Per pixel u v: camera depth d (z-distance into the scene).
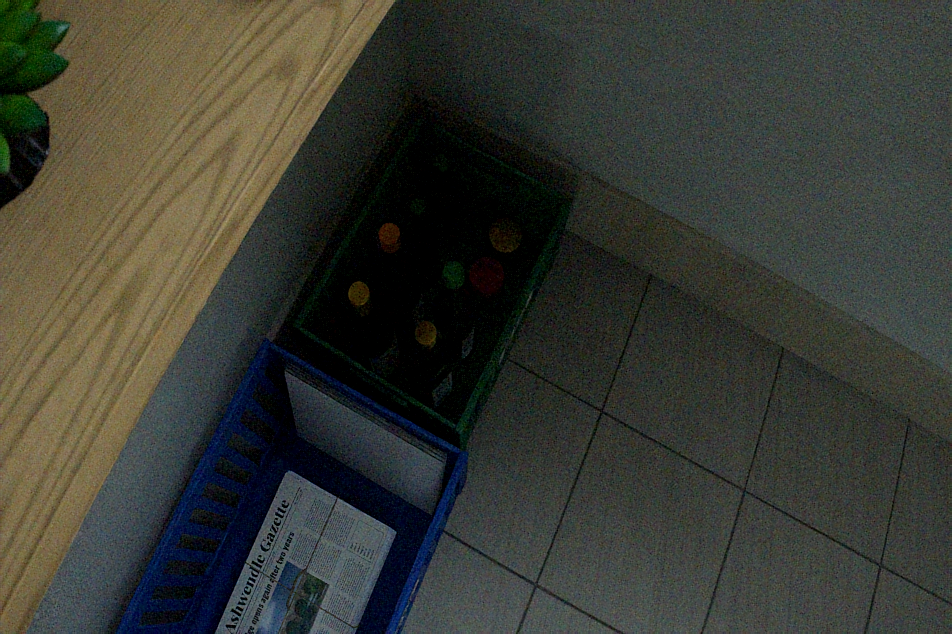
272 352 0.935
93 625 0.788
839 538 1.107
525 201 1.118
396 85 1.101
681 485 1.127
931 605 1.072
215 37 0.261
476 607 1.044
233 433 0.978
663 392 1.181
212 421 0.923
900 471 1.153
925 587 1.083
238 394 0.886
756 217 0.990
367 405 0.908
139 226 0.231
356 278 1.223
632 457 1.139
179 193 0.236
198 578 0.966
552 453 1.134
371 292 1.202
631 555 1.083
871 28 0.645
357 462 1.061
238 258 0.821
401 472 1.002
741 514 1.114
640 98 0.914
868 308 1.019
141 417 0.736
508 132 1.138
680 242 1.122
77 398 0.209
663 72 0.853
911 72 0.659
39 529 0.194
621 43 0.849
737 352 1.215
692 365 1.201
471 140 1.191
